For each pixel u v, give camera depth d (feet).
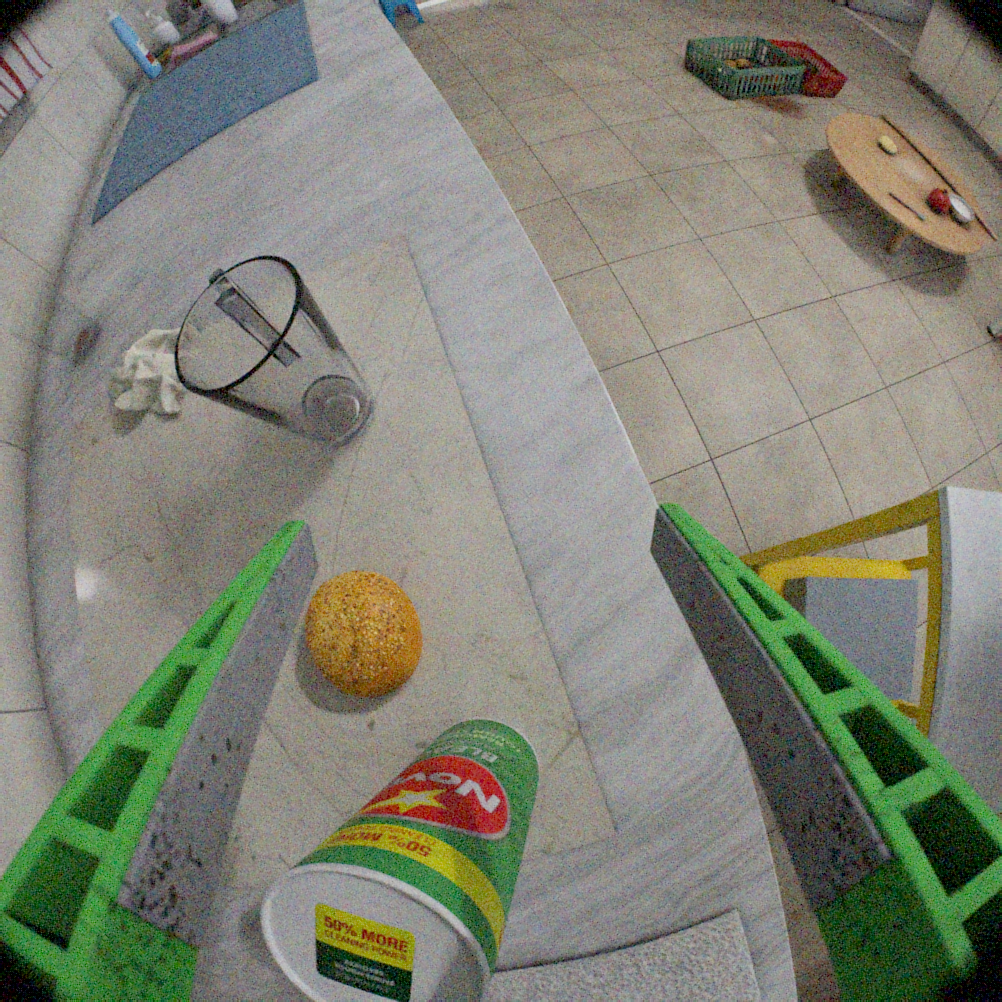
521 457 0.973
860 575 2.746
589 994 0.658
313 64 1.524
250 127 1.475
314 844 0.846
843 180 4.020
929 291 3.748
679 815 0.769
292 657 0.946
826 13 5.280
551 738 0.836
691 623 0.258
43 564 1.159
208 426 1.112
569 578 0.907
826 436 3.671
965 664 0.953
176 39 2.281
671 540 0.288
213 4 1.893
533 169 4.795
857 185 3.387
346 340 1.092
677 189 4.459
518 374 1.013
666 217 4.390
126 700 0.990
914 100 4.413
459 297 1.081
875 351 3.739
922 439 3.484
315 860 0.317
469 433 0.990
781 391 3.824
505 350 1.031
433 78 5.613
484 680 0.879
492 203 1.137
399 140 1.267
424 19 6.341
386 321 1.085
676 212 4.389
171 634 1.005
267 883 0.834
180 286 1.284
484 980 0.259
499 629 0.896
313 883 0.305
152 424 1.155
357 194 1.229
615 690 0.848
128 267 1.391
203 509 1.060
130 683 0.998
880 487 3.487
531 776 0.715
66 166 1.543
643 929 0.713
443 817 0.428
